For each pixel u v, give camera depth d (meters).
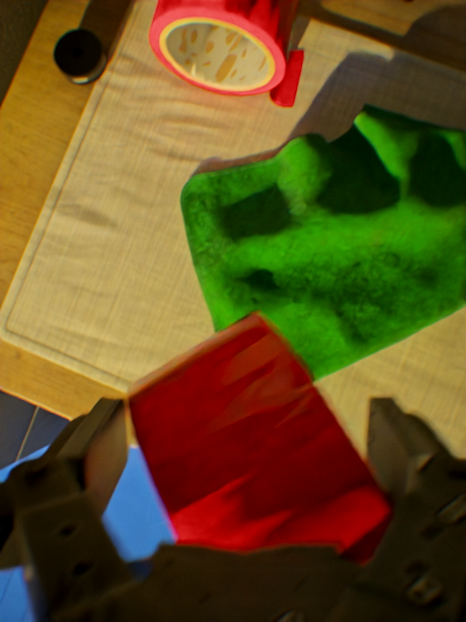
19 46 0.424
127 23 0.384
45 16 0.392
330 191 0.338
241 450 0.116
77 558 0.065
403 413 0.122
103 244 0.375
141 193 0.375
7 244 0.383
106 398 0.136
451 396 0.351
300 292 0.344
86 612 0.053
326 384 0.357
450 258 0.343
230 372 0.130
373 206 0.333
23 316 0.376
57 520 0.073
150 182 0.375
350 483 0.112
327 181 0.340
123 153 0.378
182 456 0.118
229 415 0.121
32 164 0.386
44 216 0.379
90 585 0.060
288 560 0.072
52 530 0.071
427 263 0.345
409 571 0.063
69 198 0.379
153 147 0.376
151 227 0.373
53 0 0.393
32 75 0.390
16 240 0.383
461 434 0.349
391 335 0.341
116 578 0.061
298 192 0.347
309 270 0.346
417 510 0.074
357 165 0.353
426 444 0.106
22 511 0.076
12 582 1.269
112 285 0.372
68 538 0.069
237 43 0.364
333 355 0.345
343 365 0.346
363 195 0.341
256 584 0.067
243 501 0.112
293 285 0.345
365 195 0.341
